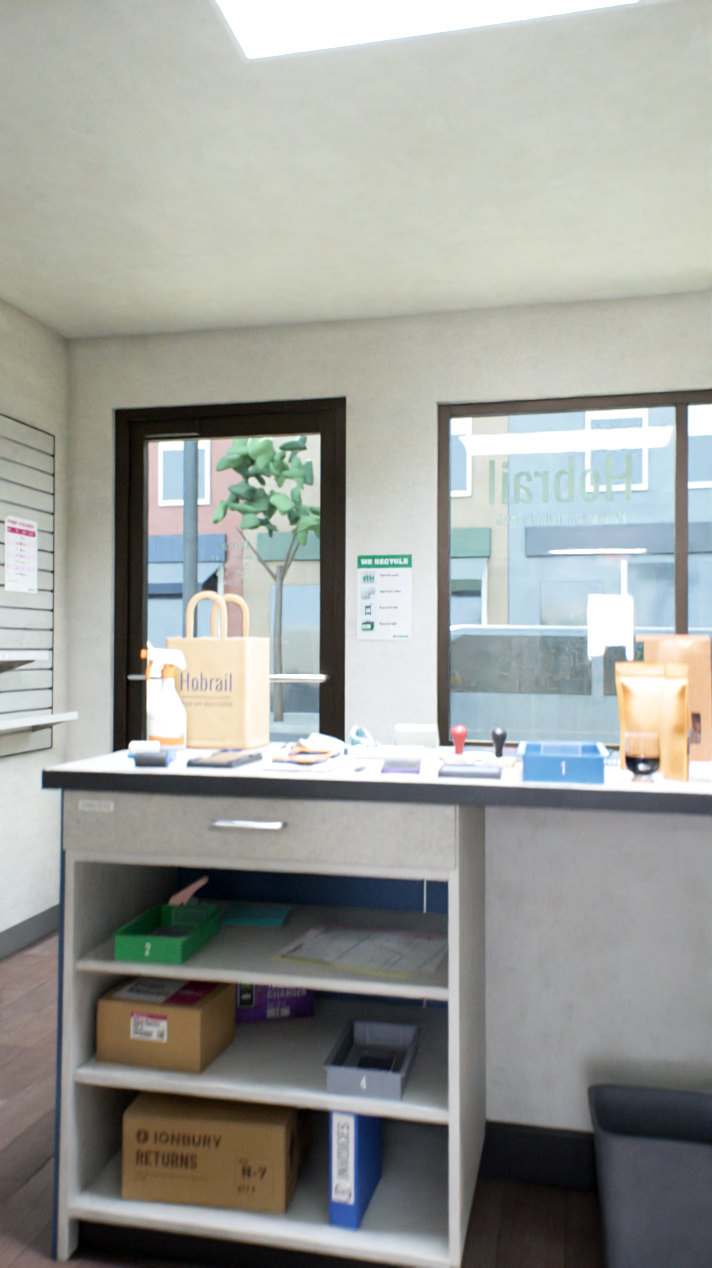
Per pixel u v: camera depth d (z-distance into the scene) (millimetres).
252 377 3929
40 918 3891
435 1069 1891
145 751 1852
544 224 2993
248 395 3931
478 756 2037
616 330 3613
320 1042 2017
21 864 3763
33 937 3843
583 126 2444
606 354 3620
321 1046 1997
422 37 2002
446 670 3781
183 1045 1874
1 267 3353
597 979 2128
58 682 4023
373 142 2517
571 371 3647
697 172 2680
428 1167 1999
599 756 1638
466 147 2542
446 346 3754
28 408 3812
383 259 3256
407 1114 1735
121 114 2398
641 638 2001
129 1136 1883
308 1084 1825
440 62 2183
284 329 3902
